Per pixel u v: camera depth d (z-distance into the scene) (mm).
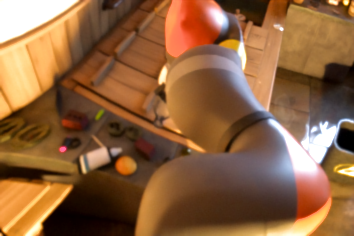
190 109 334
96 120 849
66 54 939
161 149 889
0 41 663
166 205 182
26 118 752
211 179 214
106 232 881
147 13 1620
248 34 1803
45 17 791
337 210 1306
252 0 2412
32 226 624
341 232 1161
